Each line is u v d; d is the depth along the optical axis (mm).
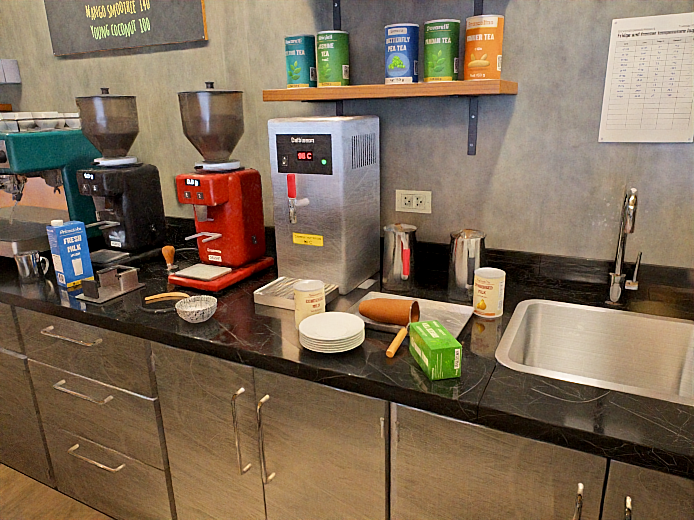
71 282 1592
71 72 2172
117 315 1360
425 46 1297
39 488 1996
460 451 981
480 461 967
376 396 1013
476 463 972
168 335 1257
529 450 913
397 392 987
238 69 1783
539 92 1366
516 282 1515
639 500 846
